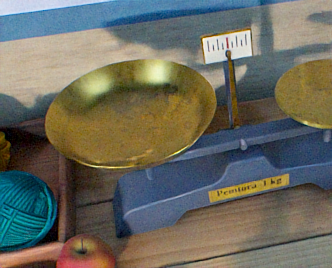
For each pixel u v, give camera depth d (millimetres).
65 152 519
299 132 630
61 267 564
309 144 676
